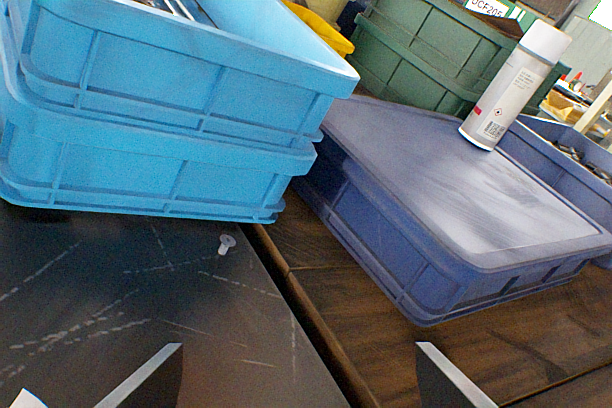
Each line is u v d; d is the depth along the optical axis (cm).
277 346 42.9
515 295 69.1
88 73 36.7
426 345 16.1
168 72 40.0
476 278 49.3
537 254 59.0
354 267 59.2
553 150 101.9
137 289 40.9
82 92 37.3
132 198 45.4
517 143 107.8
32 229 40.8
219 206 50.8
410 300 53.1
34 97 36.6
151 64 39.0
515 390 53.7
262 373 39.9
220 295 44.7
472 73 109.7
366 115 73.2
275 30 59.6
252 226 57.9
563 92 450.2
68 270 39.2
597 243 74.2
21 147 39.4
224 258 49.0
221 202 50.9
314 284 52.3
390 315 54.1
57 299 36.7
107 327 36.7
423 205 55.8
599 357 68.8
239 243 52.0
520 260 55.1
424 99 117.1
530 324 67.2
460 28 110.8
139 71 38.9
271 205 54.8
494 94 85.1
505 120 85.8
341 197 60.4
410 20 118.8
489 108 85.7
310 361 43.3
